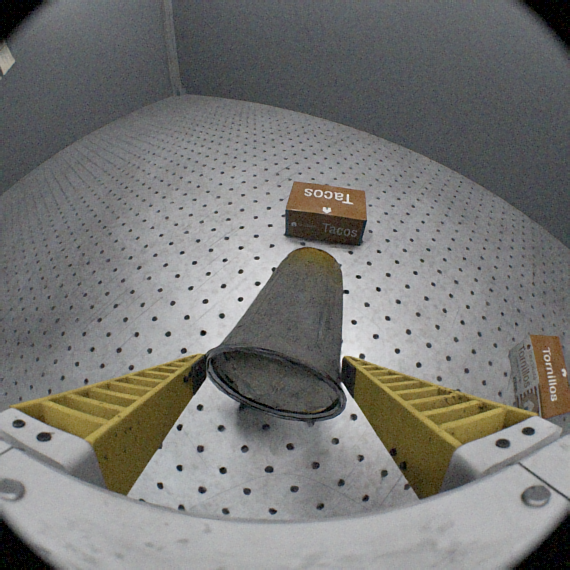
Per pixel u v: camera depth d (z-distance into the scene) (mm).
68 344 231
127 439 63
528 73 215
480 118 348
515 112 287
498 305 262
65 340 234
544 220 358
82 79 524
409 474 66
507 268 298
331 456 180
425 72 360
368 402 115
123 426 63
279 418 201
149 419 81
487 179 414
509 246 327
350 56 430
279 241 320
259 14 452
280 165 433
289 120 577
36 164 563
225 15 495
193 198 378
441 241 326
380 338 244
